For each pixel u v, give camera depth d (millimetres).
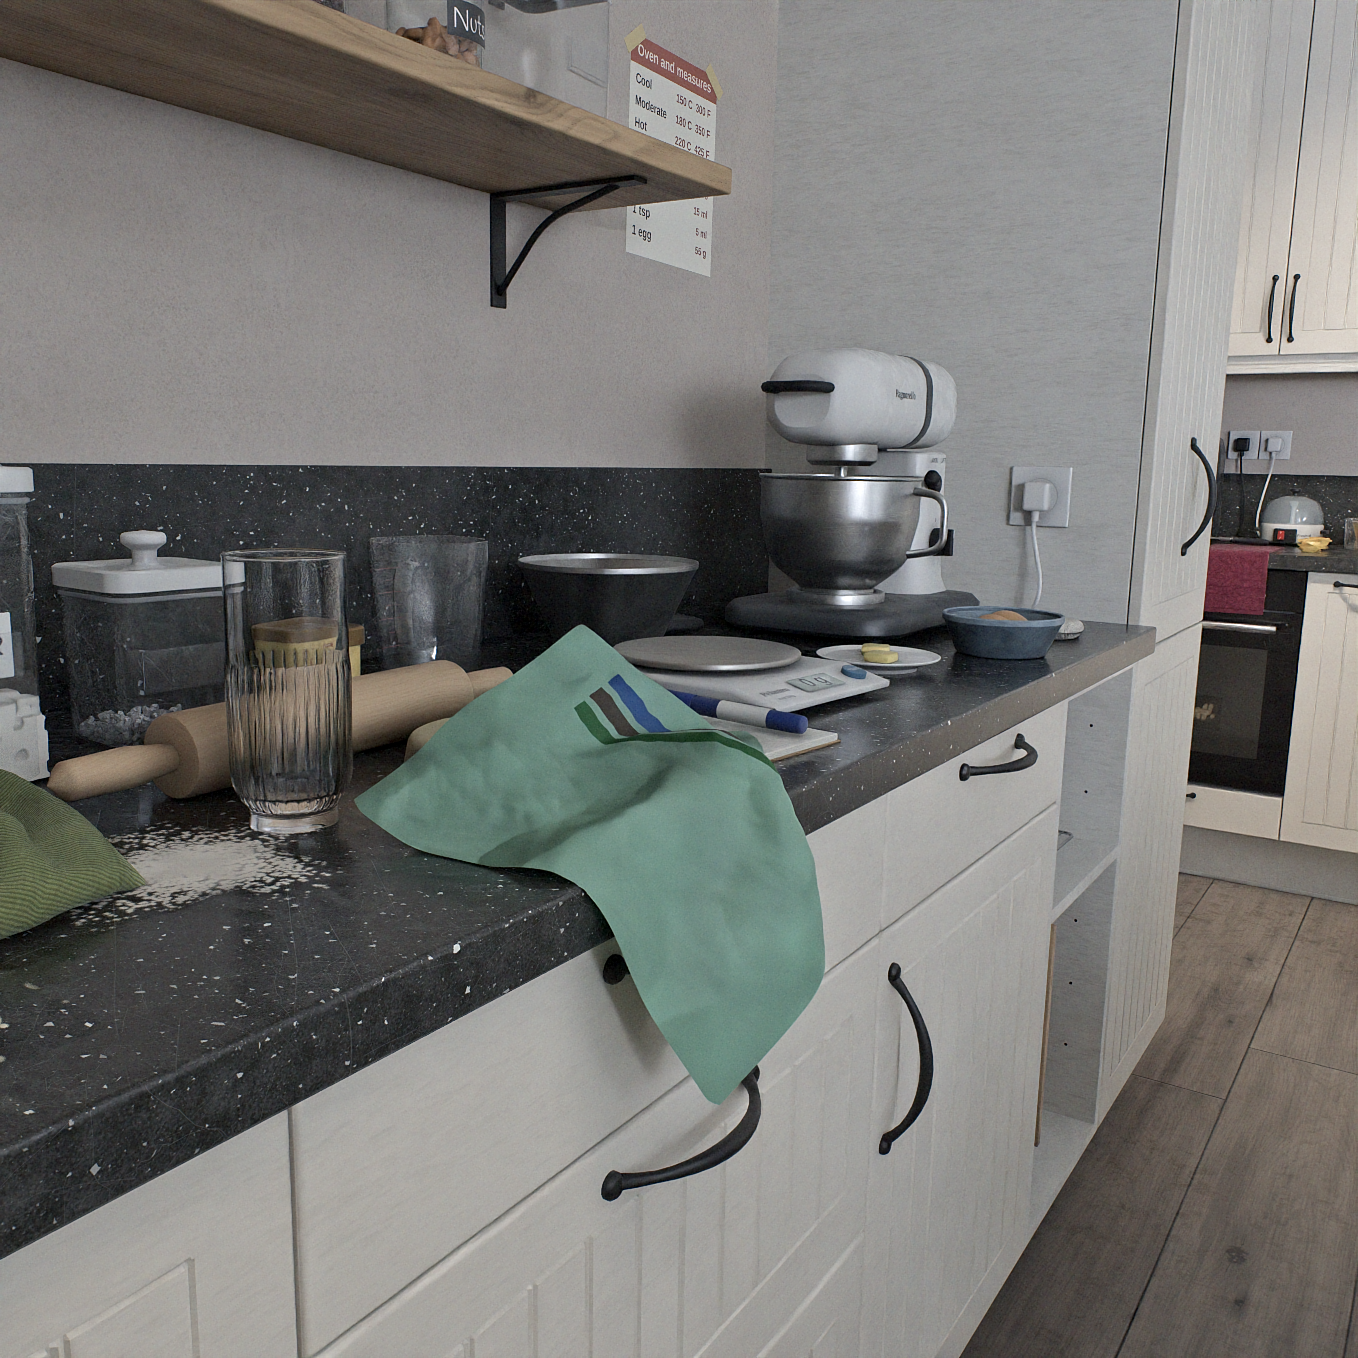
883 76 1782
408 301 1303
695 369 1778
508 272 1399
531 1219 651
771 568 1995
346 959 526
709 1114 803
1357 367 3225
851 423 1426
